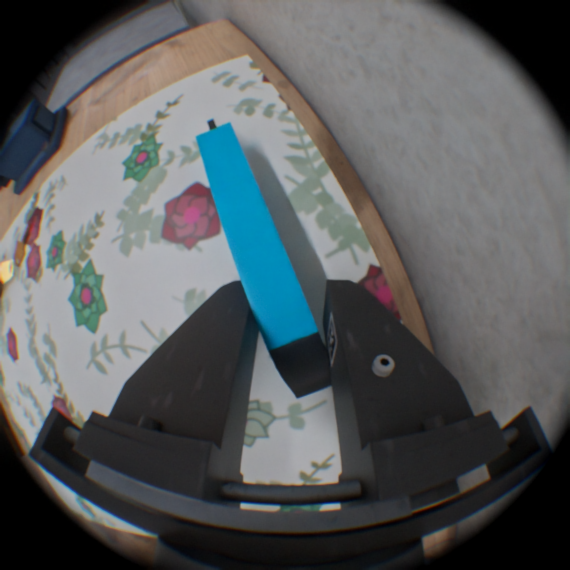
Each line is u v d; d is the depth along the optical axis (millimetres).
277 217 126
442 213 78
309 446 115
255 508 111
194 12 289
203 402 50
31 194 141
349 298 87
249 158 130
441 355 115
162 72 145
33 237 134
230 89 137
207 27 152
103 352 123
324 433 116
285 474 114
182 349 66
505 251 52
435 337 118
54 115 129
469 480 89
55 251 131
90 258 128
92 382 121
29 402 120
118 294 126
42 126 113
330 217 126
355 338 69
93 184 134
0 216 144
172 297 124
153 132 135
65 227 132
